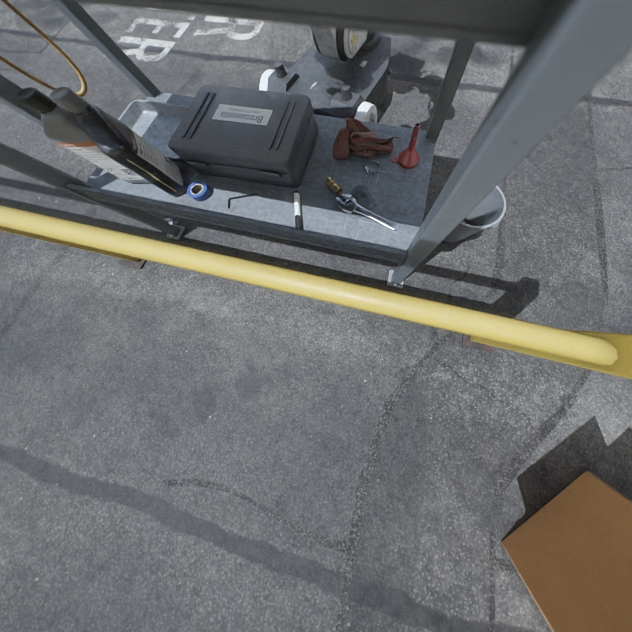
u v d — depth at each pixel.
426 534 0.569
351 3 0.121
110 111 1.096
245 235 0.857
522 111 0.124
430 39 1.191
